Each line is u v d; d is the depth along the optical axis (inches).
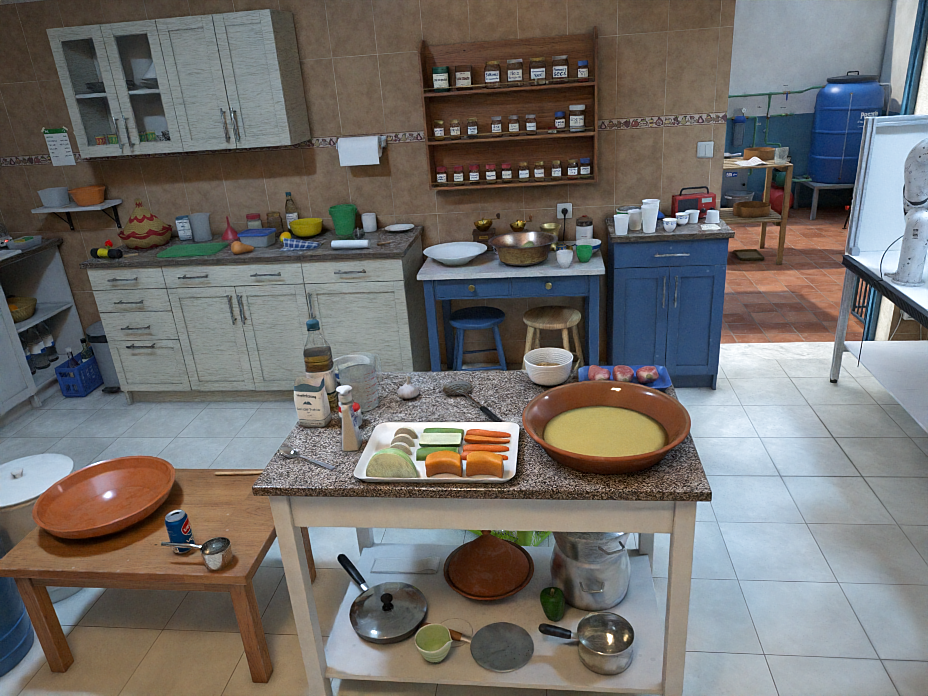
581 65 136.25
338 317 145.22
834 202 298.42
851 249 134.58
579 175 142.88
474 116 146.43
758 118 289.00
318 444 73.93
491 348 167.40
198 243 156.60
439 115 147.21
